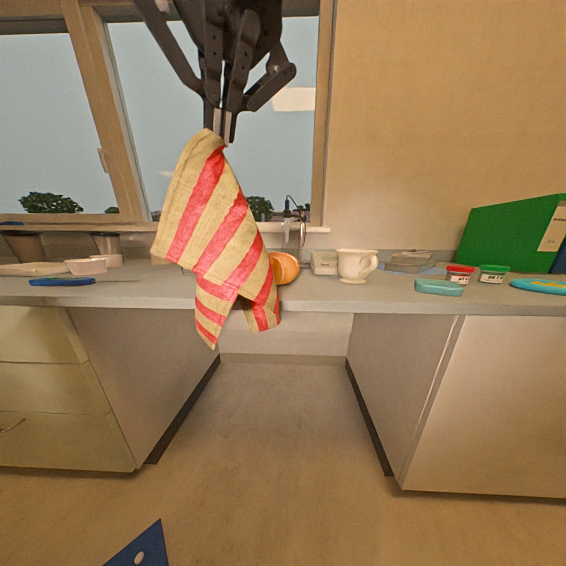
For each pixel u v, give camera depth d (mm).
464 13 645
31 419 496
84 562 462
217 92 165
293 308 341
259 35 146
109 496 580
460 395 412
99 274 556
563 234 561
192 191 205
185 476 630
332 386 1018
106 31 808
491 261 709
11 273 519
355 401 925
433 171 807
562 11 635
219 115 181
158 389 662
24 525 521
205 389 992
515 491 524
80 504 562
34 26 787
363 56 692
